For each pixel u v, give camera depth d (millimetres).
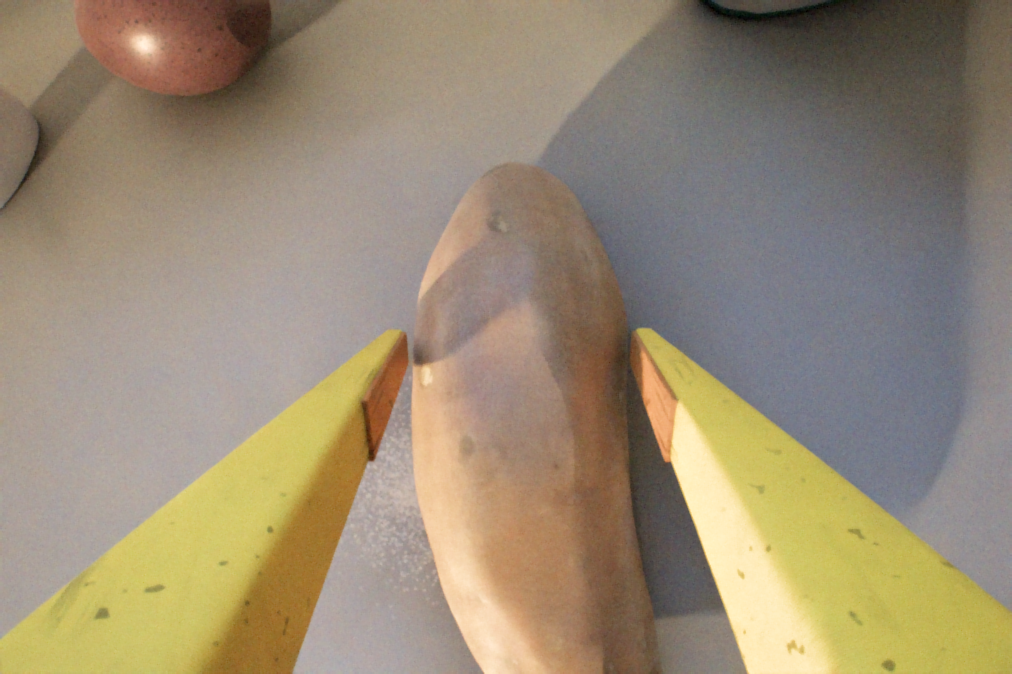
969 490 165
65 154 217
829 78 206
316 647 165
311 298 194
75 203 211
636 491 172
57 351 195
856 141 198
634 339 143
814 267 187
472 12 222
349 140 209
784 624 60
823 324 182
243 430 183
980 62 205
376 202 202
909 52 207
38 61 233
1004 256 184
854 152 197
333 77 217
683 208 195
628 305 187
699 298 186
